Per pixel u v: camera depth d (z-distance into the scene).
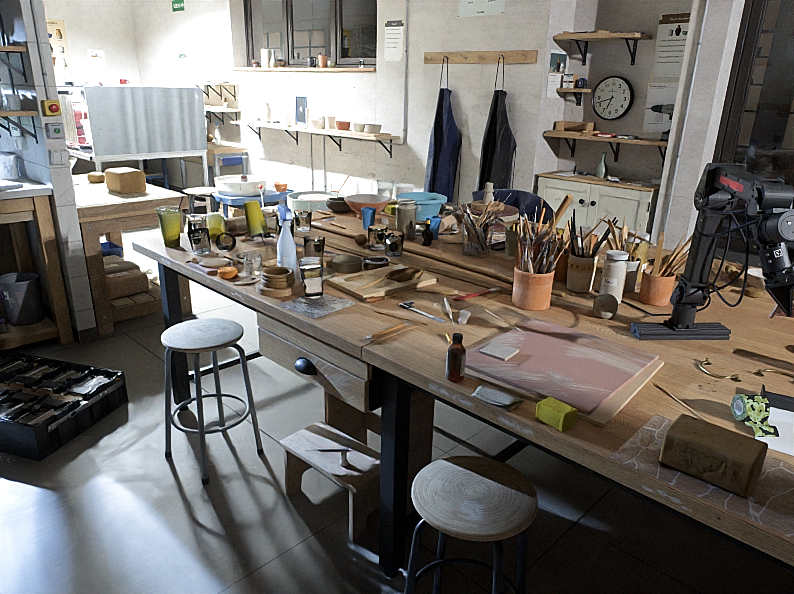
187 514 2.111
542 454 2.514
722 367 1.513
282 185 5.959
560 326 1.691
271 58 5.948
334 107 5.430
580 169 4.223
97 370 2.808
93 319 3.436
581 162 4.205
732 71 3.309
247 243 2.538
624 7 3.763
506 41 4.055
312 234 2.717
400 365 1.482
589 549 2.002
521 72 4.030
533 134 4.075
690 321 1.651
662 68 3.689
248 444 2.526
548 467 2.429
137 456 2.426
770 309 1.930
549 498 2.245
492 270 2.258
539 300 1.848
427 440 2.202
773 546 0.945
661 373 1.472
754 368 1.512
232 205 5.908
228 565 1.895
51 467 2.343
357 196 3.111
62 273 3.345
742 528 0.973
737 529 0.980
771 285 1.223
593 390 1.337
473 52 4.235
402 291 2.002
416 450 2.162
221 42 6.466
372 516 2.126
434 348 1.576
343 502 2.193
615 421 1.253
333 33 5.459
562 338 1.610
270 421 2.702
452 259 2.387
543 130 4.095
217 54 6.576
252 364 3.238
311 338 1.755
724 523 0.993
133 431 2.596
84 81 7.563
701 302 1.617
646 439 1.191
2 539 1.975
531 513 1.346
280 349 1.890
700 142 3.352
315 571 1.881
